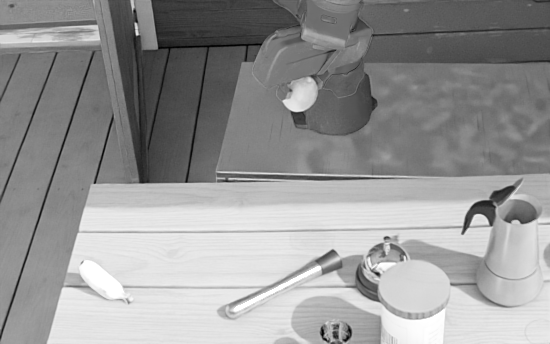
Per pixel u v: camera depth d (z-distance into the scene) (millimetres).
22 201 3160
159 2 3741
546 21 3079
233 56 3734
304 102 1510
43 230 3032
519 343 1418
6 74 3808
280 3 1935
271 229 1701
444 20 3122
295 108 1519
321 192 1763
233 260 1646
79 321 1567
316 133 2063
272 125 2105
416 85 2162
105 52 2707
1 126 3523
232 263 1641
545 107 2037
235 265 1636
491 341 1428
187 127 3394
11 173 3308
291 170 1973
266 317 1530
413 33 3170
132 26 3624
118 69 2734
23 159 3346
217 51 3776
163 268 1650
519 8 3068
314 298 1551
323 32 1373
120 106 2795
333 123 2042
